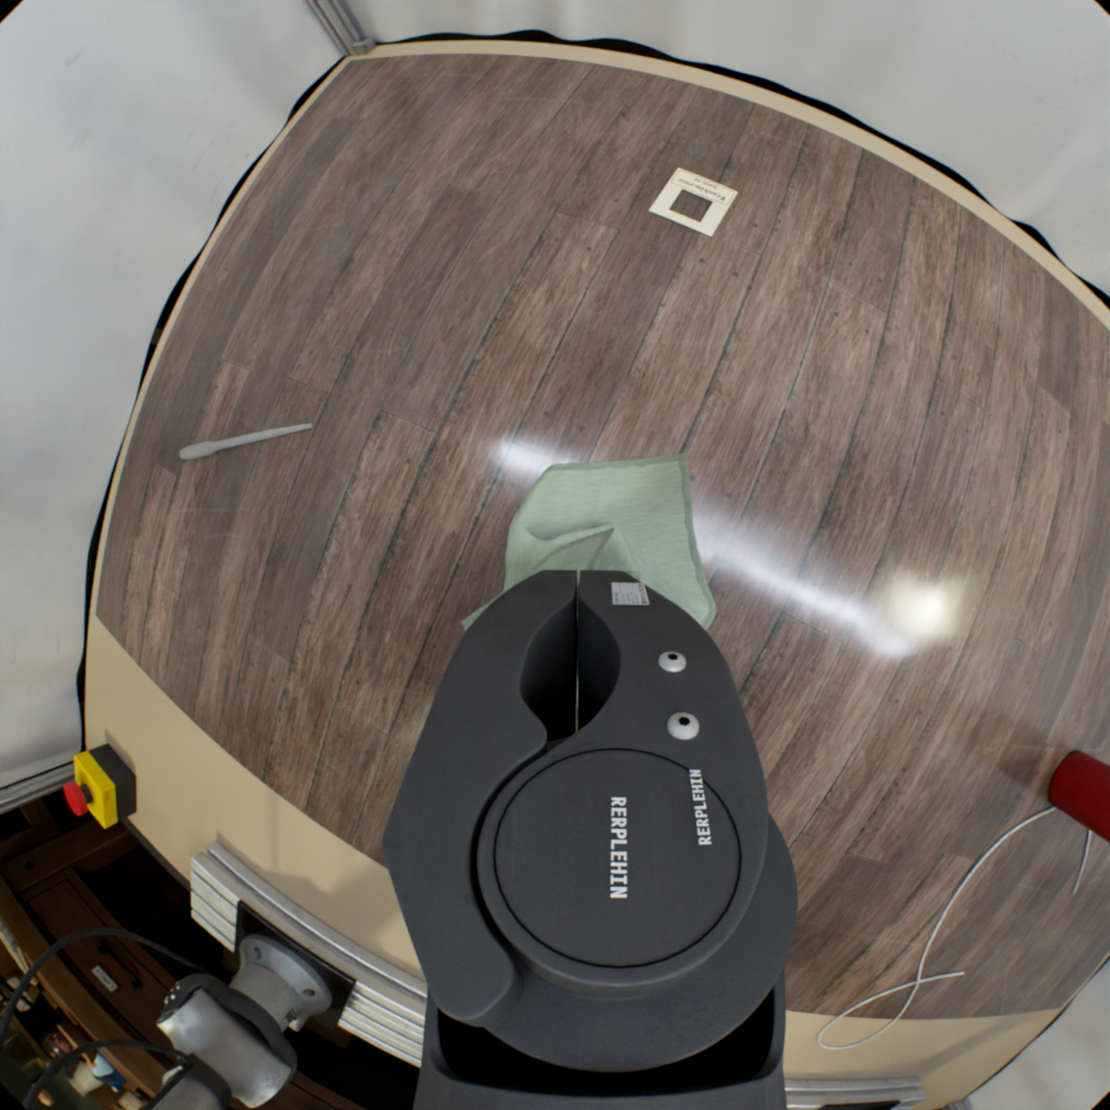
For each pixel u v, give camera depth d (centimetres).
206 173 27.9
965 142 18.5
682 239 25.9
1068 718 21.7
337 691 30.1
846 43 16.7
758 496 25.7
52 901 40.9
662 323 26.3
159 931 83.7
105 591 34.8
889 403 24.2
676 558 26.4
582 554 21.6
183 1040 14.3
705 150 25.3
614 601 12.1
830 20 15.3
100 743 36.5
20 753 27.6
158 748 34.2
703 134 25.2
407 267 28.7
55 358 23.1
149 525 33.2
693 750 7.3
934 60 13.5
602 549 20.7
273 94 27.5
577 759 7.3
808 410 25.1
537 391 27.5
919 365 23.7
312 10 22.4
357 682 29.8
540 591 13.0
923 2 9.6
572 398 27.2
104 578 34.8
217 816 33.1
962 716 23.6
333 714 30.2
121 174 19.6
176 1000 17.0
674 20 21.1
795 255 24.8
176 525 32.5
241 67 21.9
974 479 23.3
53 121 10.8
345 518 29.6
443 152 28.2
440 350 28.4
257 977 23.9
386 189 29.0
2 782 24.9
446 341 28.3
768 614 25.8
